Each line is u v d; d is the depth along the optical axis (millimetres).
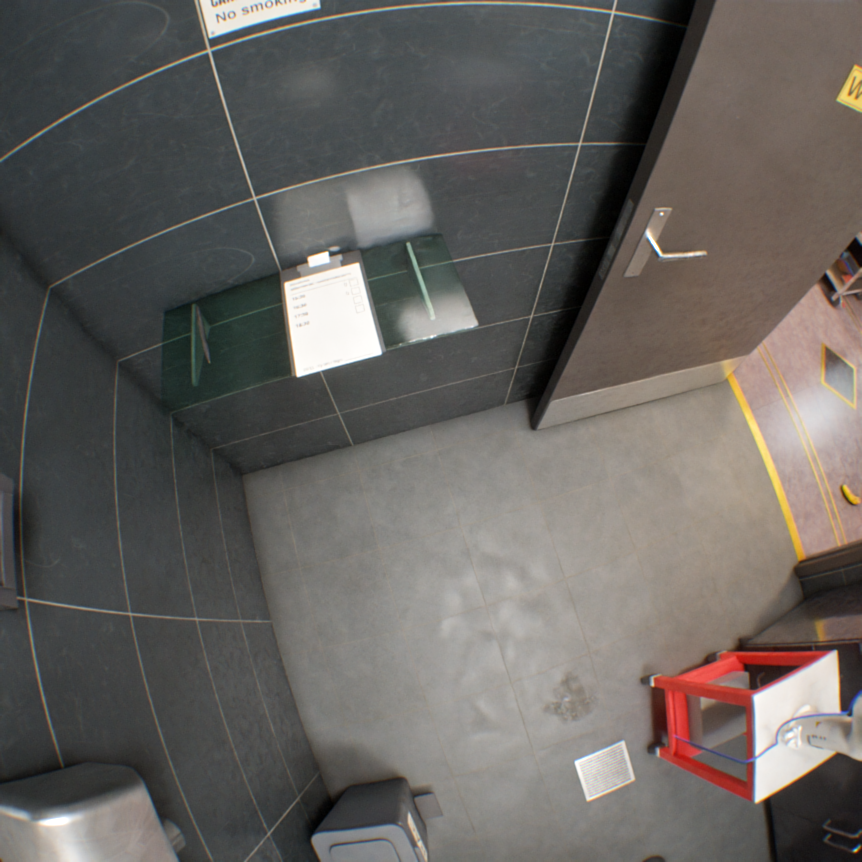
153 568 851
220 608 1137
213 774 701
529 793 1300
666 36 542
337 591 1584
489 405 1836
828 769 834
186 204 637
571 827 1231
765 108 555
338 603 1568
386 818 928
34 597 439
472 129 696
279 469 1747
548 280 1185
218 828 592
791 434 1881
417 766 1340
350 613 1556
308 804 1065
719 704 1149
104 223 582
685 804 1240
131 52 354
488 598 1596
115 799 276
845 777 743
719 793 1244
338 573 1610
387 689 1455
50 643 436
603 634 1548
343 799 1135
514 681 1480
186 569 1015
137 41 344
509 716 1427
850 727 589
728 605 1579
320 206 760
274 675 1333
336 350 802
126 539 776
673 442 1844
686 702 1245
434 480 1756
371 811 997
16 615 385
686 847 1144
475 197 853
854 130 580
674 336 1363
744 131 611
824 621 1118
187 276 782
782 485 1780
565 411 1718
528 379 1722
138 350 903
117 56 347
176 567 965
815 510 1734
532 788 1309
